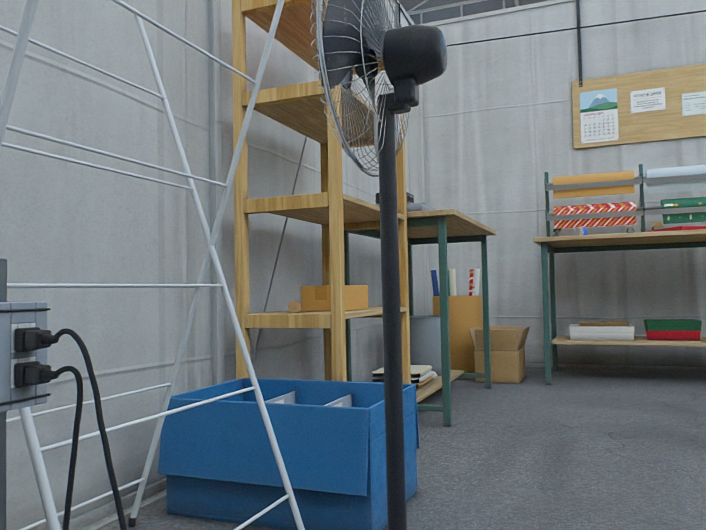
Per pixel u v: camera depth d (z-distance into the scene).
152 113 1.843
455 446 2.254
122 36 1.735
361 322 3.398
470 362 4.156
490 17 4.652
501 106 4.598
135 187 1.763
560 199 4.429
